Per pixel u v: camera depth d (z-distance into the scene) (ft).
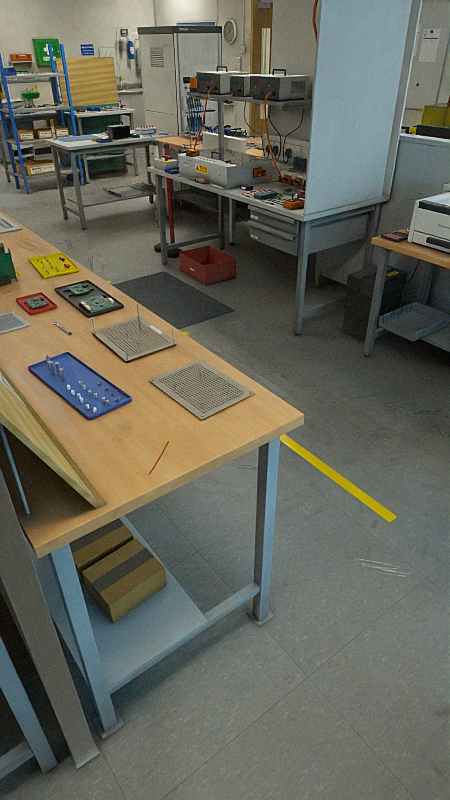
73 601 3.805
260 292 13.448
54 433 4.145
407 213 10.881
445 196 9.047
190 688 5.270
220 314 12.370
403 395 9.534
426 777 4.619
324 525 7.013
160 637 4.997
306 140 12.251
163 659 5.518
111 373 4.882
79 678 5.362
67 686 4.072
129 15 29.467
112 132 17.422
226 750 4.808
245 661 5.493
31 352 5.224
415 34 9.413
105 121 24.295
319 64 8.516
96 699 4.585
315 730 4.940
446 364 10.420
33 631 3.550
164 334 5.446
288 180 11.720
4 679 3.742
